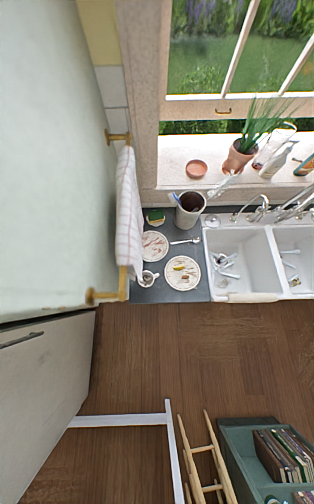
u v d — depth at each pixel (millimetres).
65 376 963
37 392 733
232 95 574
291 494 777
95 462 1175
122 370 1365
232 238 915
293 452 970
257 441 1077
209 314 1510
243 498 857
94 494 1120
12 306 125
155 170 580
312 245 885
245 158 587
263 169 660
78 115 249
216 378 1341
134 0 246
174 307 1533
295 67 504
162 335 1453
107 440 1215
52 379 842
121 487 1131
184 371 1359
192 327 1473
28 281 141
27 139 144
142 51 298
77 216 237
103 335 1456
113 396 1305
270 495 773
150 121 417
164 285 700
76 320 1116
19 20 139
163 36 430
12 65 130
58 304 184
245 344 1424
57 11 198
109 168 427
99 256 329
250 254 908
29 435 681
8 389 590
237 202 819
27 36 148
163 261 737
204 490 921
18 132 135
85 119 276
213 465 1165
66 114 213
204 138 810
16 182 131
